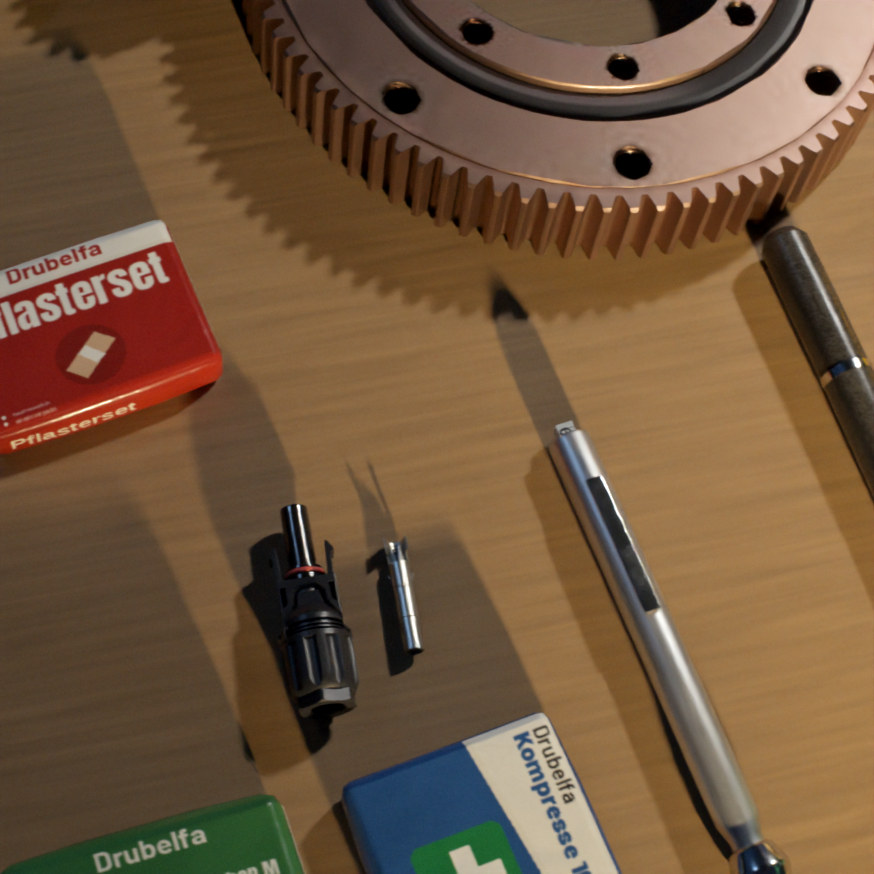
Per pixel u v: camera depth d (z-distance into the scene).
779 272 0.538
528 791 0.462
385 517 0.508
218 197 0.548
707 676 0.494
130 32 0.573
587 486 0.503
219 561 0.498
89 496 0.503
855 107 0.545
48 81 0.562
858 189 0.568
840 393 0.520
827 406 0.534
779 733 0.489
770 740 0.488
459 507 0.511
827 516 0.518
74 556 0.495
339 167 0.556
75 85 0.562
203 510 0.504
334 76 0.535
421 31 0.545
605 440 0.523
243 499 0.507
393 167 0.532
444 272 0.543
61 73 0.564
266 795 0.451
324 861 0.465
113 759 0.472
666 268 0.550
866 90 0.549
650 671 0.485
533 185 0.523
